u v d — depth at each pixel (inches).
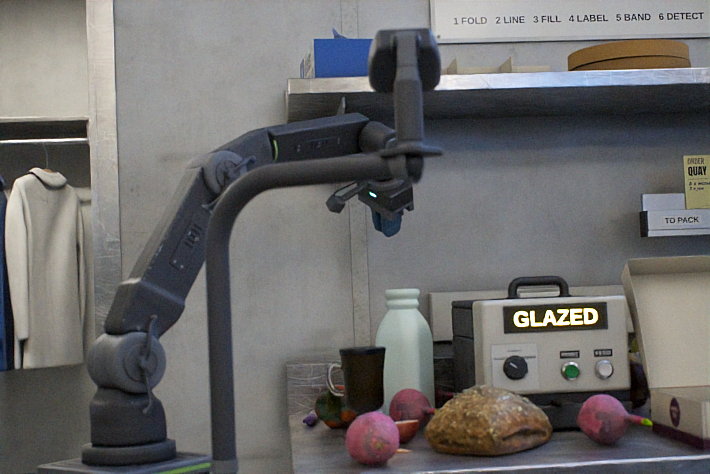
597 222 89.33
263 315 86.84
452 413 60.88
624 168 89.74
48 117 171.12
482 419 59.51
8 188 183.23
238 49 87.76
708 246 89.96
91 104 86.48
